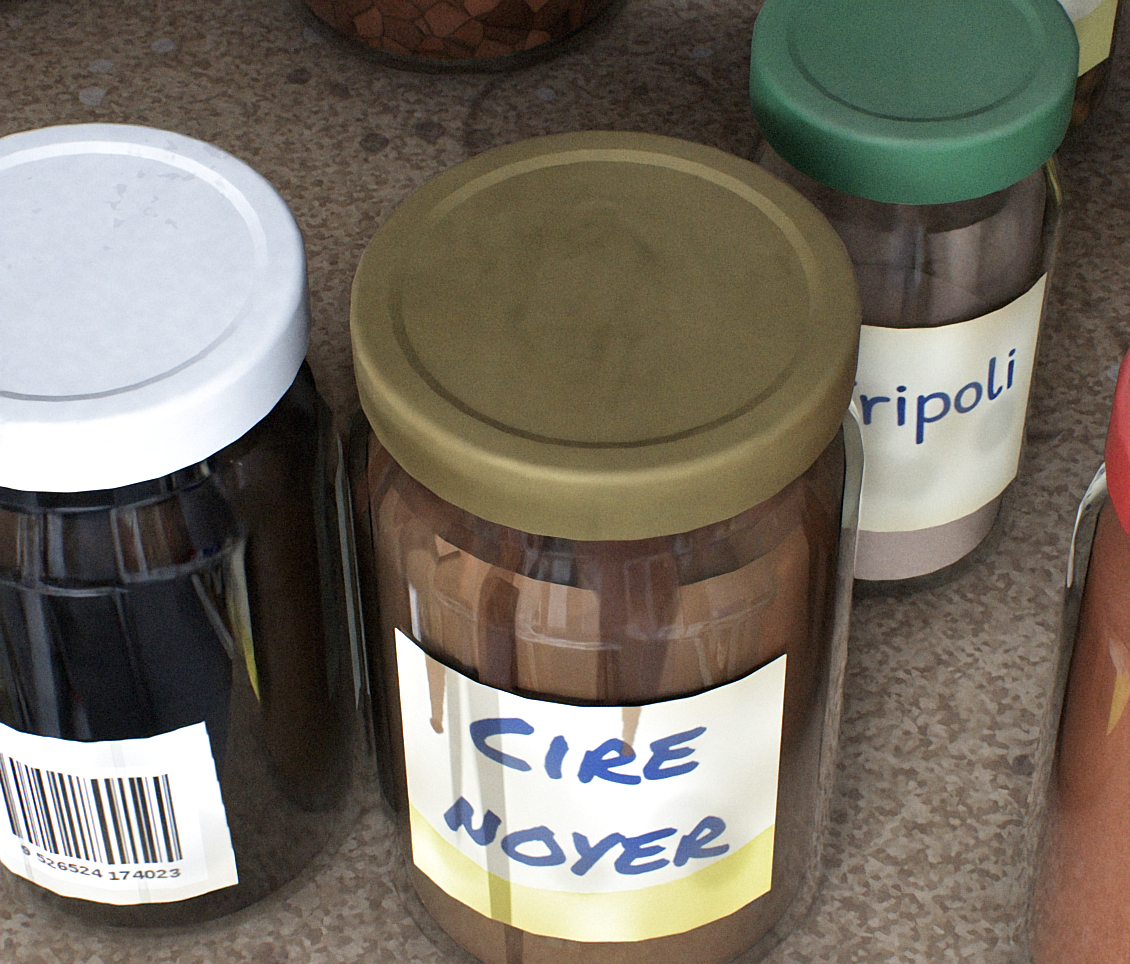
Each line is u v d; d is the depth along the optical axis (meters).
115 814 0.506
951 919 0.543
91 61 0.713
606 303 0.452
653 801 0.478
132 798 0.503
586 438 0.432
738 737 0.474
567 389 0.439
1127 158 0.686
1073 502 0.613
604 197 0.468
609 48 0.715
